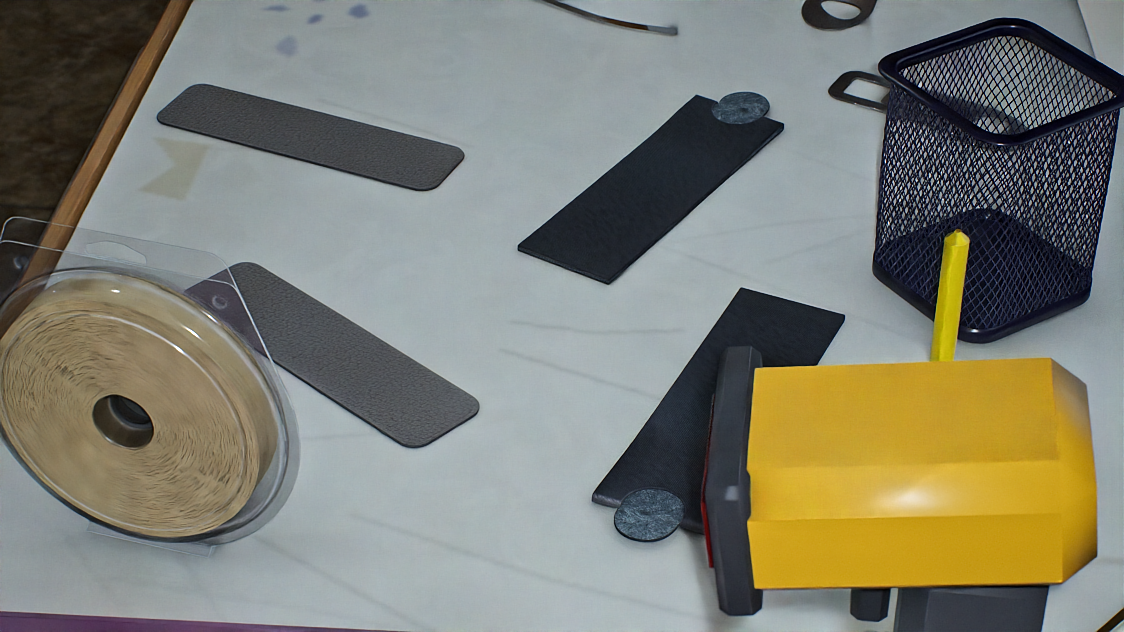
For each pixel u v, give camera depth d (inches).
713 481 25.28
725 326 37.82
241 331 37.68
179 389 31.40
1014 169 39.43
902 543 25.29
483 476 34.90
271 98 43.68
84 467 32.78
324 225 40.27
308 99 43.66
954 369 26.41
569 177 41.56
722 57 45.04
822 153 42.27
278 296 38.46
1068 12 46.59
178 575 33.10
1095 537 25.41
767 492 25.37
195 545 33.61
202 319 30.85
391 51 45.13
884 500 25.14
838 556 25.50
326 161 41.81
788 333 37.68
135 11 120.15
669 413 35.99
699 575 33.18
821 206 40.87
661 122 43.09
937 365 26.51
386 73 44.46
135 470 32.51
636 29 45.82
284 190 41.15
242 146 42.31
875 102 43.63
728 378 26.72
